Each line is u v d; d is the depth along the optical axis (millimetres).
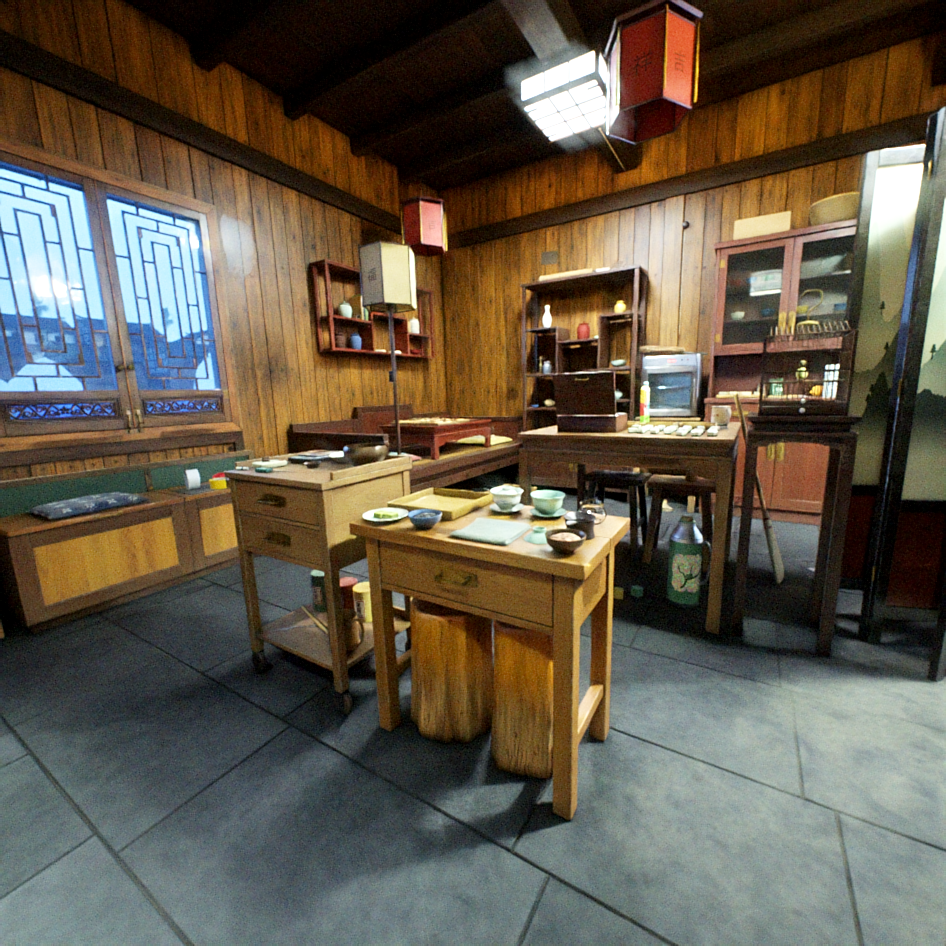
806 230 2855
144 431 2494
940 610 1387
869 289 1650
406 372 4361
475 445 4191
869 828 957
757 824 973
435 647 1183
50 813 1046
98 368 2305
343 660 1313
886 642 1639
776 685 1420
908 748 1163
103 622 1952
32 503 2076
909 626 1742
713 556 1684
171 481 2598
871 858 897
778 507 3101
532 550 928
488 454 3788
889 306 1647
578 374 1891
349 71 2744
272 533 1369
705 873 878
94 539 1996
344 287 3642
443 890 861
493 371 4593
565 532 949
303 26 2496
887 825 963
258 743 1241
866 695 1365
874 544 1604
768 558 2463
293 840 966
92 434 2299
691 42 1788
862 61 2837
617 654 1611
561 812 997
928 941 761
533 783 1090
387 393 4154
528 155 3924
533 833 967
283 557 1362
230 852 944
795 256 2924
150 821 1019
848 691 1385
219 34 2455
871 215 1602
